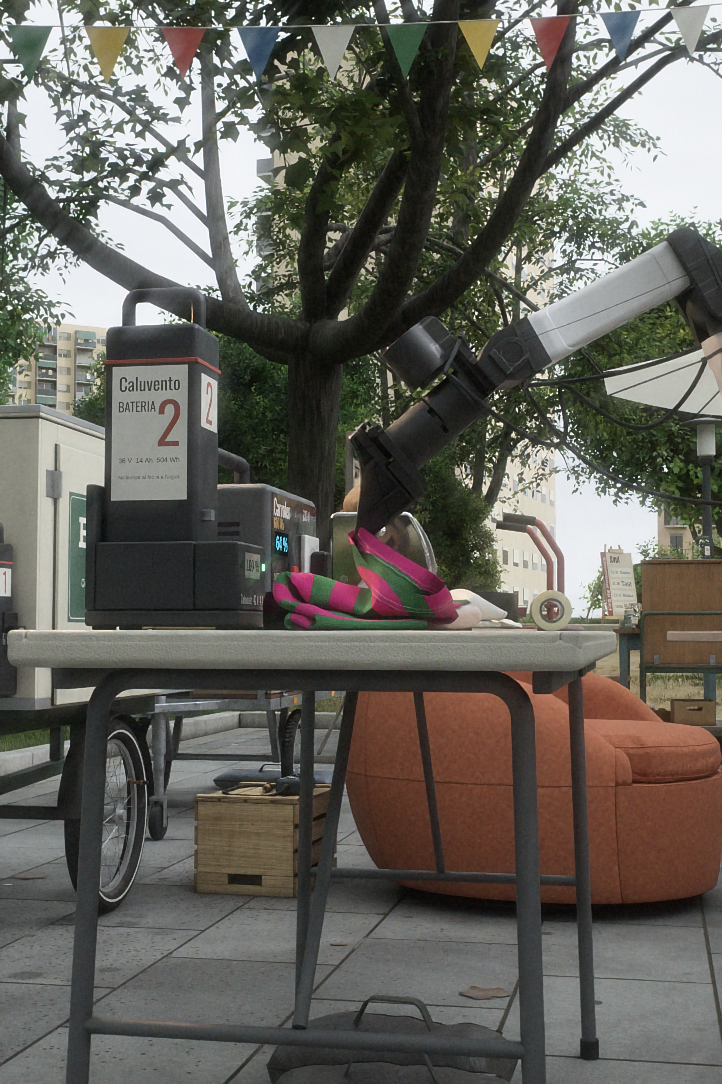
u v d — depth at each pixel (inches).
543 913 151.37
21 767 288.75
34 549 128.00
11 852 192.14
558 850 145.34
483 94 605.21
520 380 63.78
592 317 63.66
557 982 121.61
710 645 308.91
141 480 64.66
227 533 75.16
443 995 117.10
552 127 437.22
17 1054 100.80
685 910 153.09
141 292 66.72
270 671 63.22
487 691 61.37
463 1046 59.97
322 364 494.40
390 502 64.13
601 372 545.56
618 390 362.83
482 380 64.21
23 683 127.48
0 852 192.13
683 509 1434.42
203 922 146.18
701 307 64.13
